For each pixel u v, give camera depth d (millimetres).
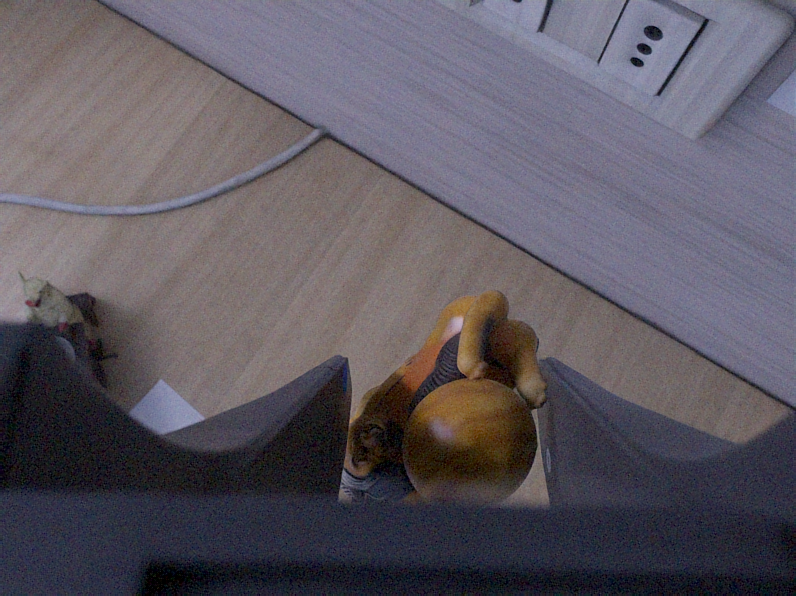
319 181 524
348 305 500
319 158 529
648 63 284
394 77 418
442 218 517
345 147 532
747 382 494
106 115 537
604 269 472
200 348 491
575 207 427
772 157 303
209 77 546
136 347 491
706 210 359
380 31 386
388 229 515
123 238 512
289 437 105
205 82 544
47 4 562
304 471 115
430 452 131
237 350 491
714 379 488
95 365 470
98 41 553
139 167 526
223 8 464
